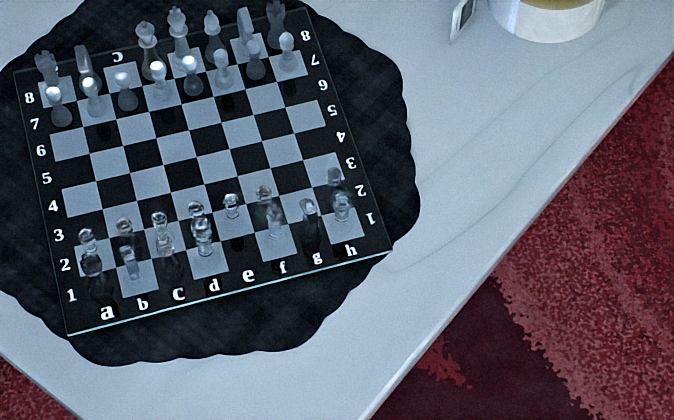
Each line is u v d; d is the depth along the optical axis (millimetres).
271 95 1128
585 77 1150
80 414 986
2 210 1077
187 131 1108
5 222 1071
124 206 1069
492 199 1084
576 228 1582
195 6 1192
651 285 1540
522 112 1131
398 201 1080
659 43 1170
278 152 1096
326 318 1026
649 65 1157
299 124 1112
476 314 1520
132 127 1111
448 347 1498
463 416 1453
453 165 1102
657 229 1580
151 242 1050
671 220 1587
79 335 1016
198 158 1094
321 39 1171
